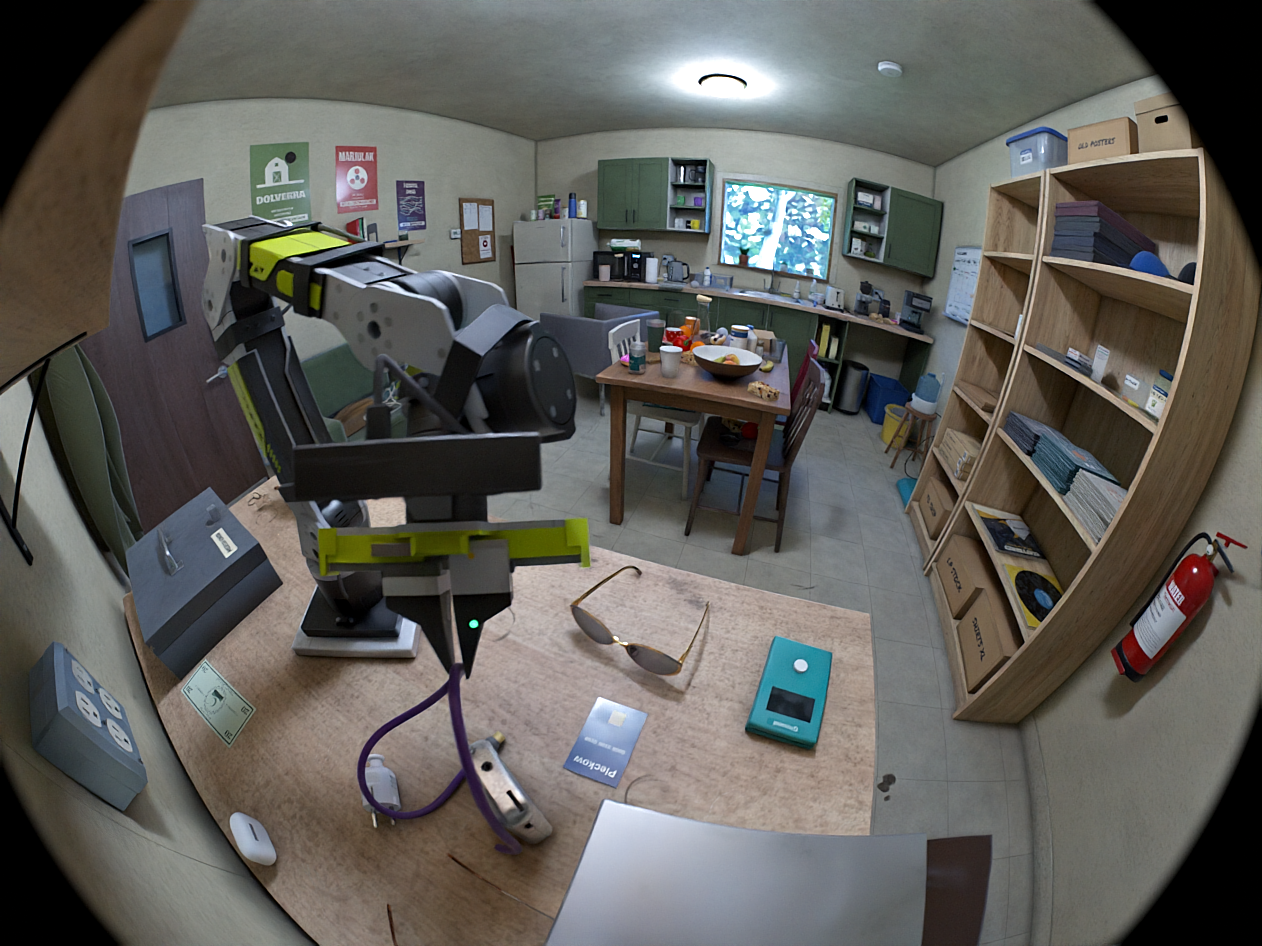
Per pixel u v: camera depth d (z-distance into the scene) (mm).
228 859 144
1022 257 878
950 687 1103
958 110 1050
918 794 798
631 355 1524
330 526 344
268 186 1260
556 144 3259
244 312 243
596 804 285
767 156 2721
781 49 1144
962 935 332
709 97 2009
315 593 423
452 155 2443
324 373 1861
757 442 1486
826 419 3174
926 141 1673
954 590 1316
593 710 367
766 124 2392
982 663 955
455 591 227
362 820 236
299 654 372
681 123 2695
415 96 1650
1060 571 906
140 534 556
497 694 377
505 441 172
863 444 2811
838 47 964
